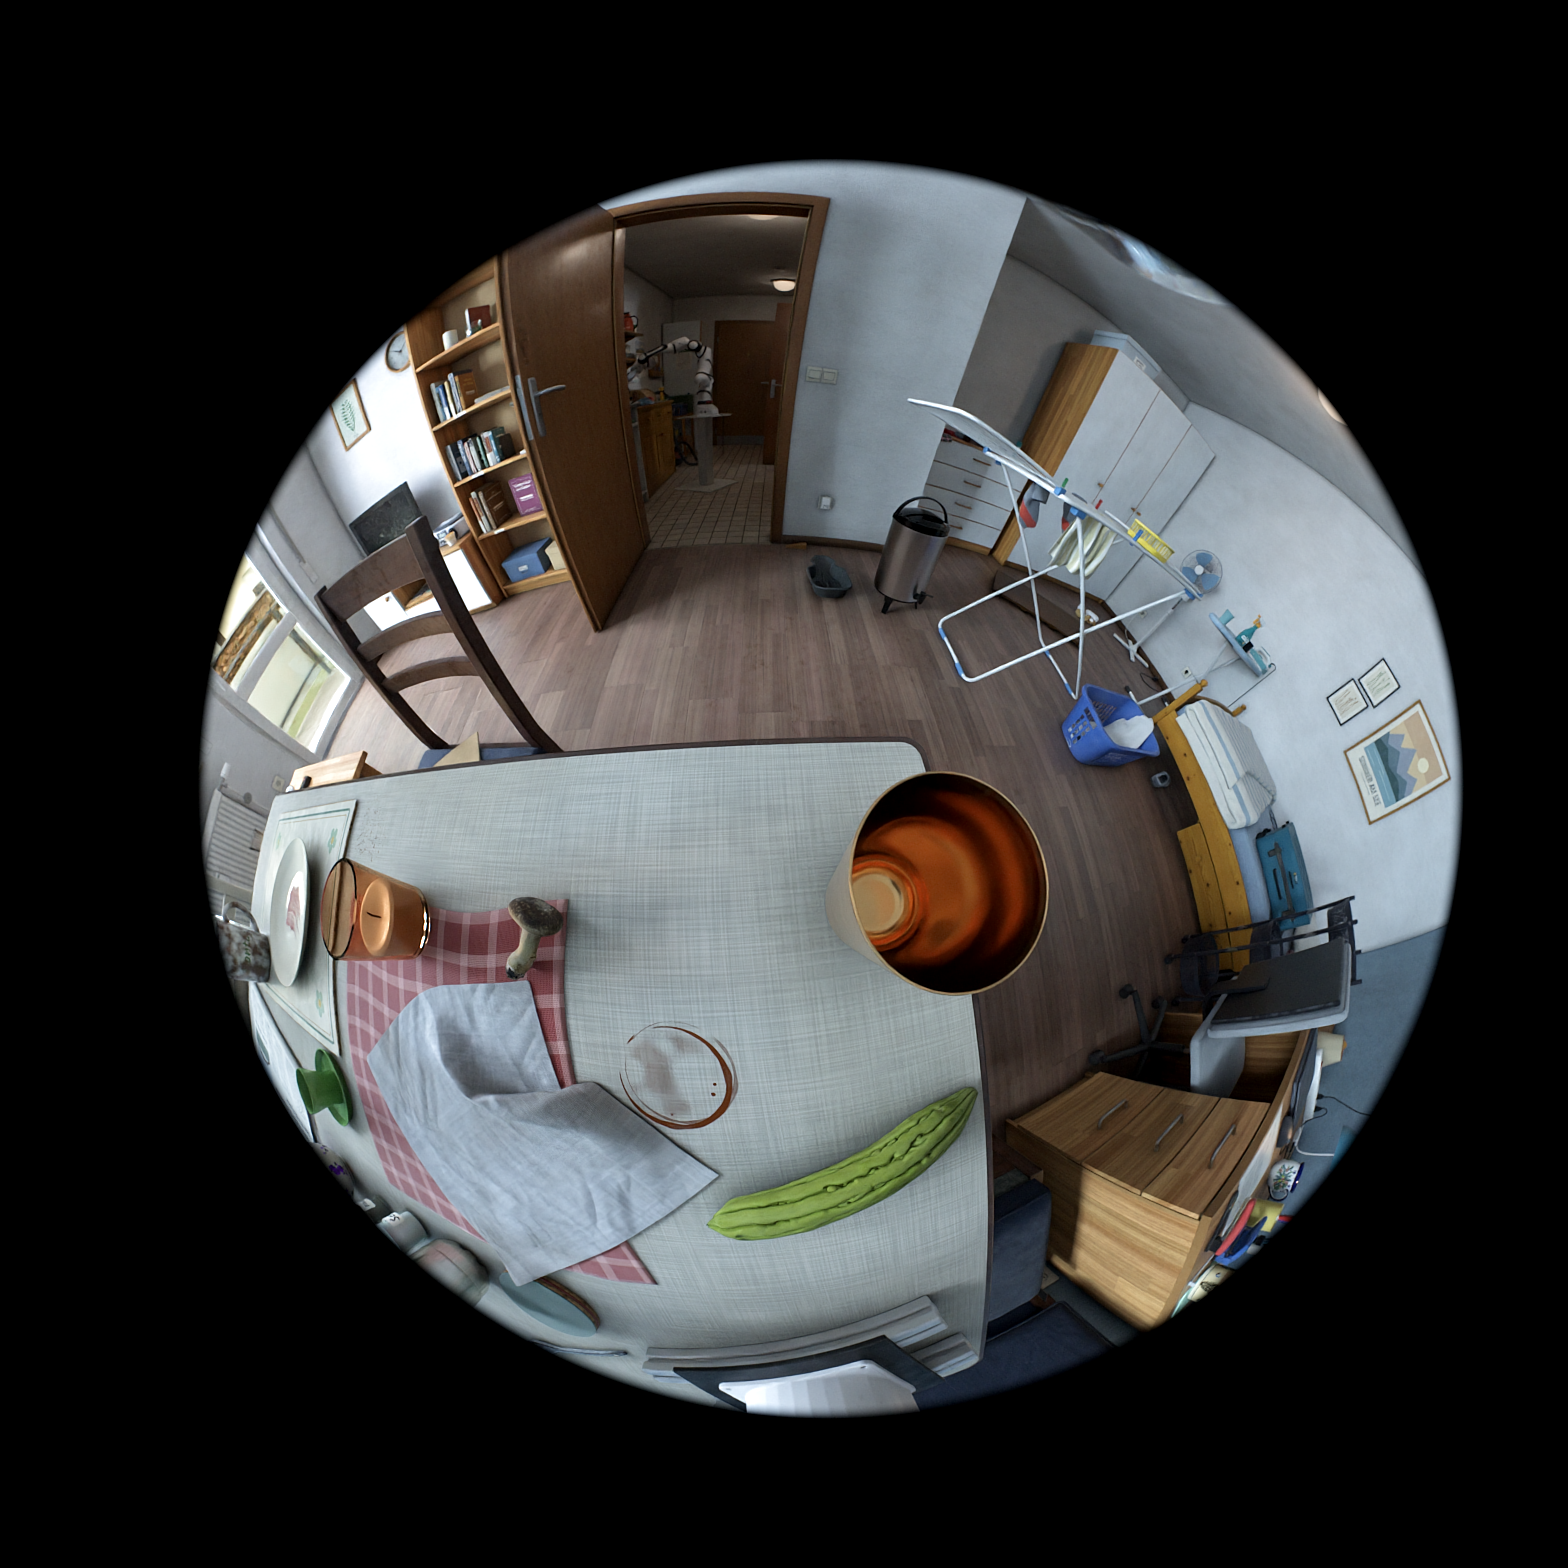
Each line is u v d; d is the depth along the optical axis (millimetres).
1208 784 1051
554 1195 65
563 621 1213
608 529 1057
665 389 2006
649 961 165
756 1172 114
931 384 840
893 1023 171
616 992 152
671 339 1366
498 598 1214
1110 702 1308
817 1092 146
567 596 1298
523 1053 114
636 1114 119
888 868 209
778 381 1786
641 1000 153
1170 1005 854
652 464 1820
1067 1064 741
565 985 145
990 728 1296
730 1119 130
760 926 186
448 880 146
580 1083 119
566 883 172
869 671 1312
